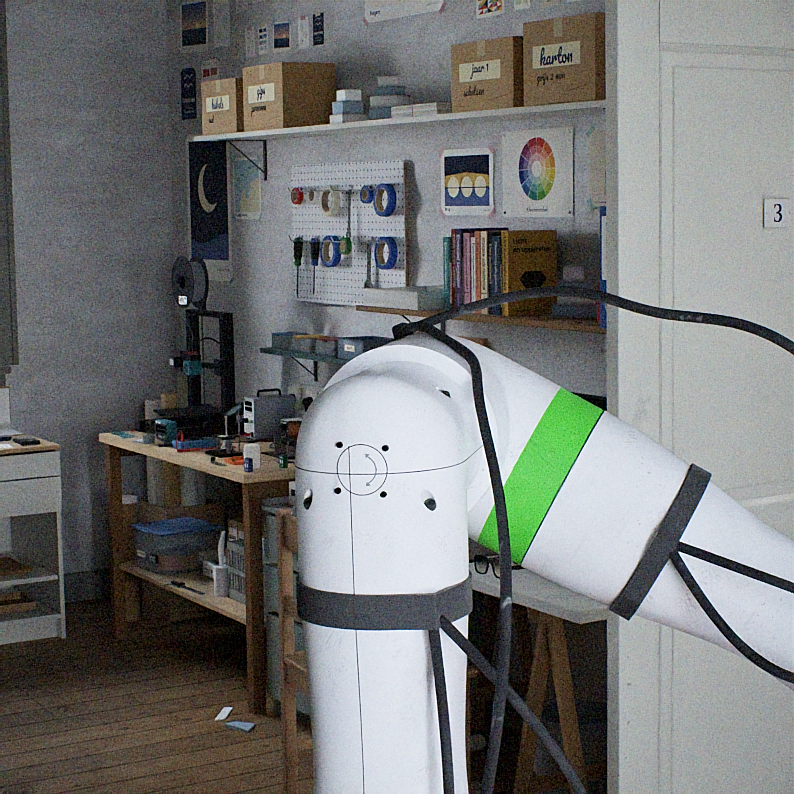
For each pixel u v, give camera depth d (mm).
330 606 1039
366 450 1021
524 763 4349
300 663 4694
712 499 1196
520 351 5412
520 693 5278
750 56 3701
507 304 5099
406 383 1042
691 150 3626
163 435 6428
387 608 1029
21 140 7180
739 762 3859
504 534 1037
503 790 5006
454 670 1060
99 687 6138
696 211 3648
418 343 1150
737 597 1177
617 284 3546
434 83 5714
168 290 7577
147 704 5921
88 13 7277
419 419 1028
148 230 7504
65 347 7359
